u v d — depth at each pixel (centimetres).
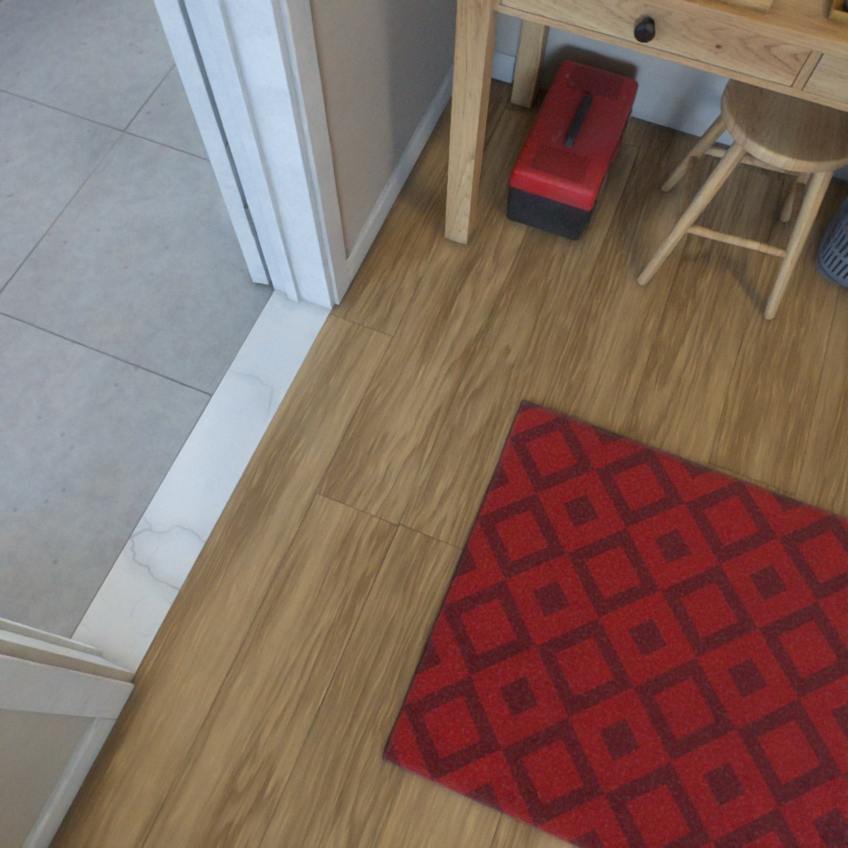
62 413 164.1
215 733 137.9
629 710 139.9
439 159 195.0
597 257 182.8
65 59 208.4
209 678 141.9
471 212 174.4
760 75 118.5
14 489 156.8
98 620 146.0
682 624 146.5
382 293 177.8
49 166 192.6
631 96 180.7
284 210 146.8
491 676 142.1
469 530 154.3
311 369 169.3
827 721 139.5
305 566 150.8
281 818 132.4
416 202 189.1
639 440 162.9
